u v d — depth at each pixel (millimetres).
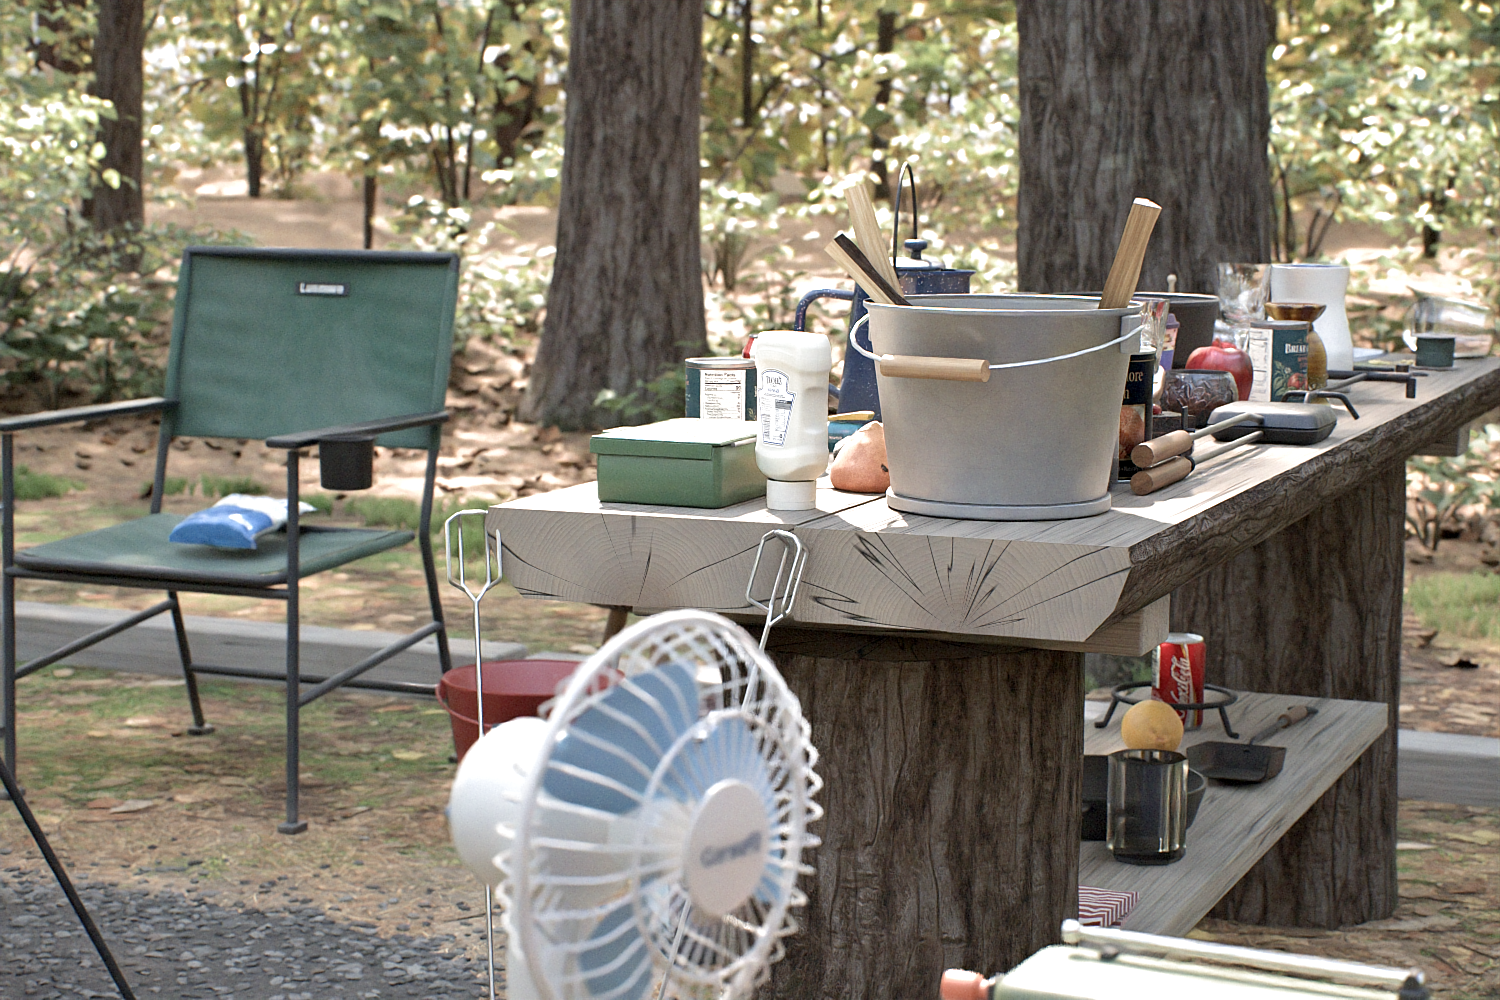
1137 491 2448
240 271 4959
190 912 3921
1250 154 5649
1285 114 12680
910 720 2317
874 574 2204
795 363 2293
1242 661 3900
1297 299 3447
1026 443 2253
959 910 2350
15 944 3757
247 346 4947
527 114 34474
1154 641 2368
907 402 2284
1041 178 5719
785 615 2210
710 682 5191
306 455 9480
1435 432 3481
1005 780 2361
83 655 5734
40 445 9592
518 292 12906
